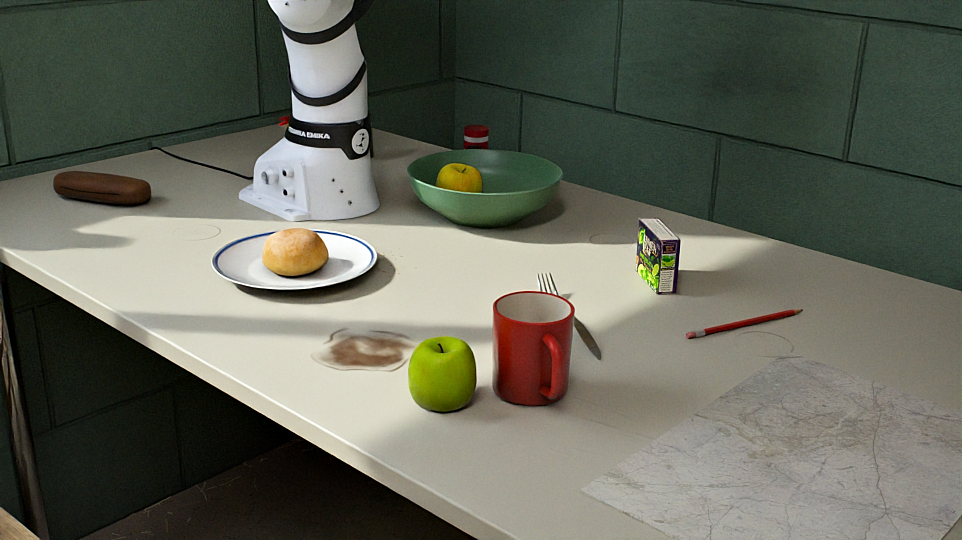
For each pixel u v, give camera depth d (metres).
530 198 1.475
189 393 2.121
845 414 1.041
